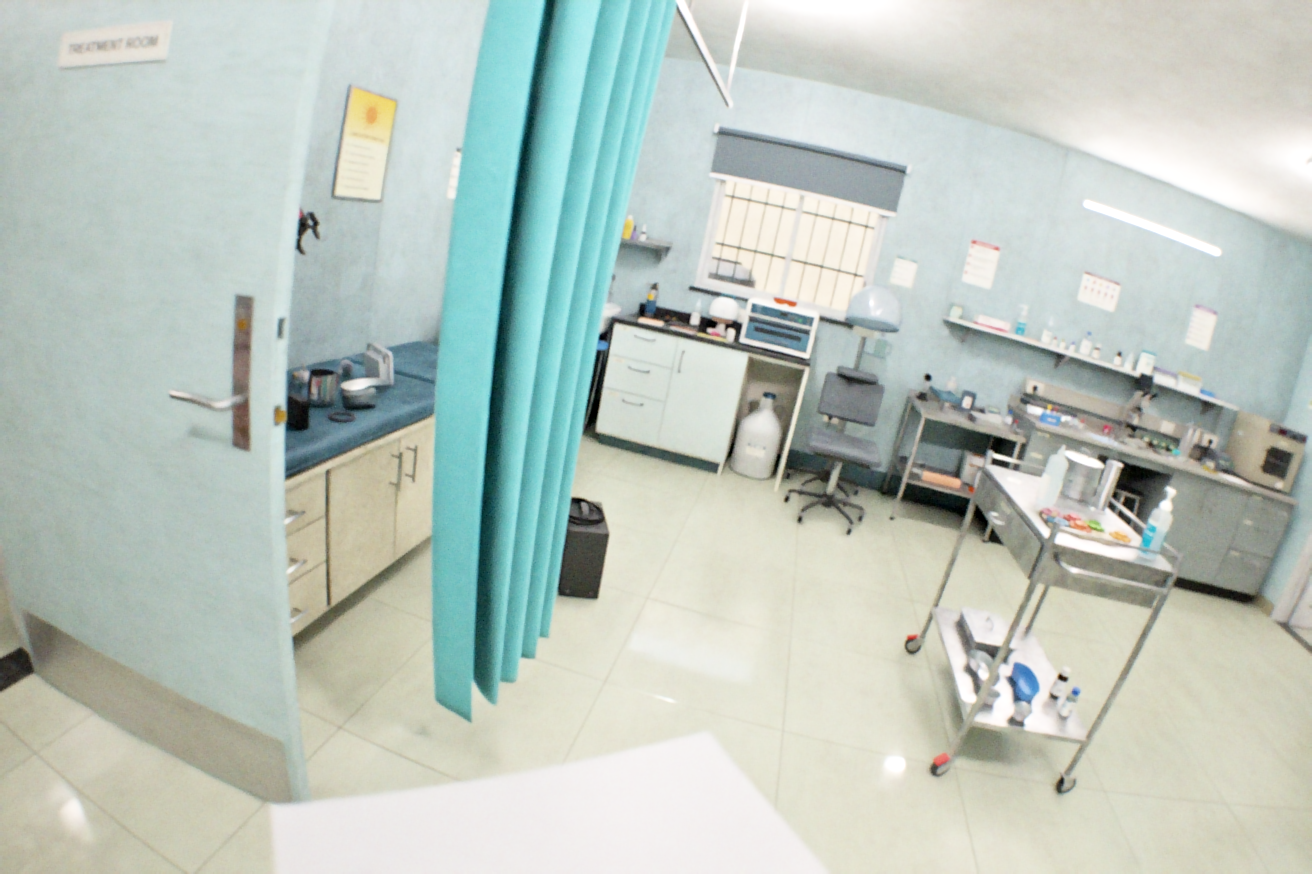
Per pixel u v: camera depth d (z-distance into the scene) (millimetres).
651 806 600
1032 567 1665
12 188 915
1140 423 4055
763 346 4025
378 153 2415
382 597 2209
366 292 2637
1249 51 1660
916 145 4000
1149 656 2793
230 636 1121
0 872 786
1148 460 3628
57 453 1065
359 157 2309
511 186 1044
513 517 1275
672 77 4203
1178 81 2171
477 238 1079
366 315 2682
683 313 4574
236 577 1077
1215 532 3601
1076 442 3692
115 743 1231
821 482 4547
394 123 2440
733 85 4140
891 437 4517
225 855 1086
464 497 1208
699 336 4007
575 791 599
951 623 2368
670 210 4442
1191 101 2299
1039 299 4071
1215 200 3533
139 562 1106
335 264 2381
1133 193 3740
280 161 862
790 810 1642
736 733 1930
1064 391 4131
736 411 4247
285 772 1214
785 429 4640
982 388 4301
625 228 4446
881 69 3428
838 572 3198
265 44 813
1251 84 1877
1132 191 3739
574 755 1708
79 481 1074
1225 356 3836
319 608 1826
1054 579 1653
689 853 549
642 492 3717
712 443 4164
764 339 3967
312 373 1933
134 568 1113
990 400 4308
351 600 2140
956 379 4325
